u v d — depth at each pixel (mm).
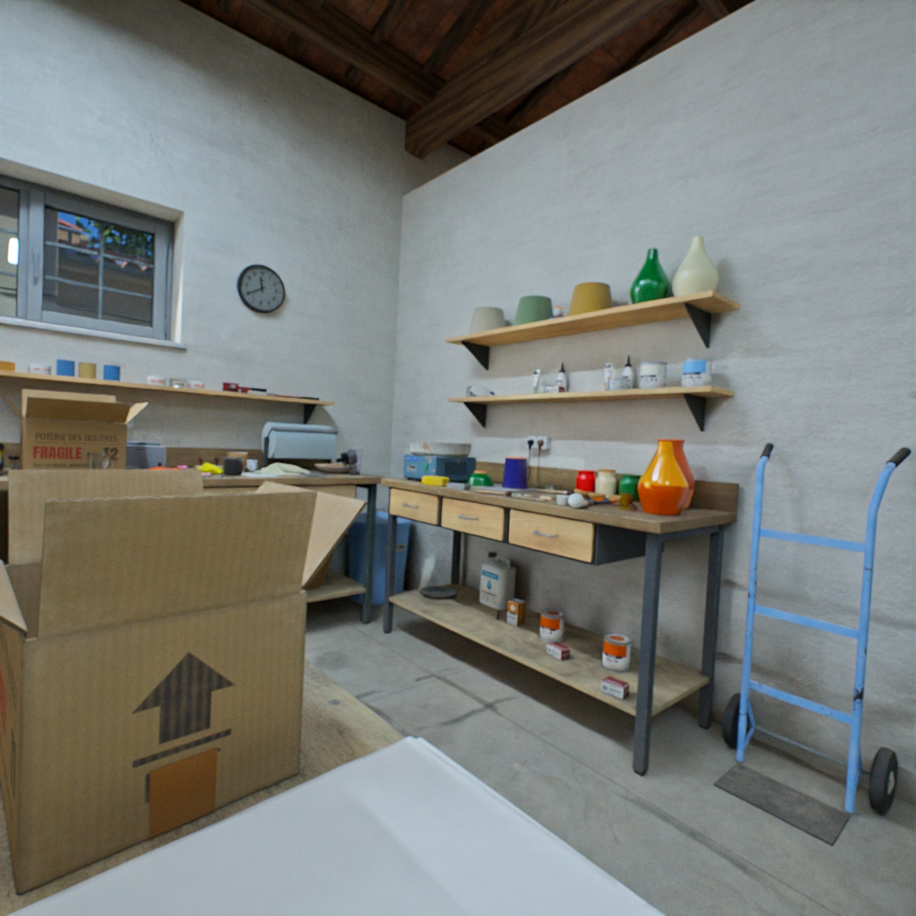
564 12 2866
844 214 1898
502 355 3186
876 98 1833
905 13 1778
